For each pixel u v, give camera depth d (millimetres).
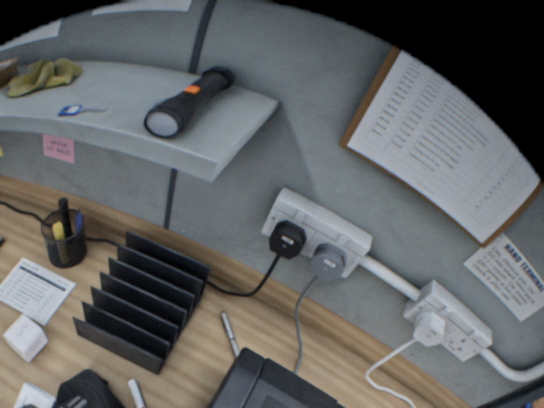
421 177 337
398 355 721
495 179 255
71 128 295
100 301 696
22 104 306
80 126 290
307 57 264
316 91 315
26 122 294
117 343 672
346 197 459
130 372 724
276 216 535
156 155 304
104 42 306
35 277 742
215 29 258
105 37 294
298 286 694
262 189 520
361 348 768
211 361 750
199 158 290
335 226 489
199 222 652
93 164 597
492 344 528
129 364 727
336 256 516
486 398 658
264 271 701
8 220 771
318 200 490
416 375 743
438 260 462
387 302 608
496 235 332
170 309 679
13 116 285
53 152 589
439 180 323
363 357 792
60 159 605
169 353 737
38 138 557
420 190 356
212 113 325
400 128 289
